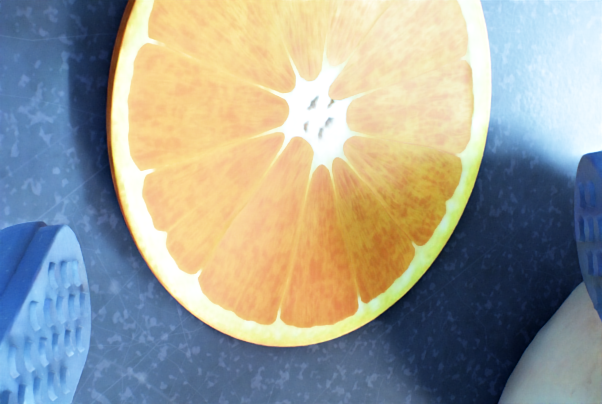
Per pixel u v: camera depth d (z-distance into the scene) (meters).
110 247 0.157
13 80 0.143
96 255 0.156
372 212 0.168
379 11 0.158
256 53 0.152
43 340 0.103
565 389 0.158
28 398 0.096
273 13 0.151
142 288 0.161
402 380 0.188
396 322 0.184
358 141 0.163
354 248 0.168
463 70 0.168
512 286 0.193
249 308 0.163
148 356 0.165
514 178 0.186
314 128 0.159
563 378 0.160
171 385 0.168
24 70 0.144
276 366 0.175
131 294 0.160
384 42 0.160
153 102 0.147
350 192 0.165
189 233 0.155
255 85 0.153
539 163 0.187
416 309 0.185
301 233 0.163
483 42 0.168
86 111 0.149
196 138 0.151
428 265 0.176
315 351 0.178
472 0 0.165
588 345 0.159
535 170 0.187
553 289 0.198
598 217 0.107
